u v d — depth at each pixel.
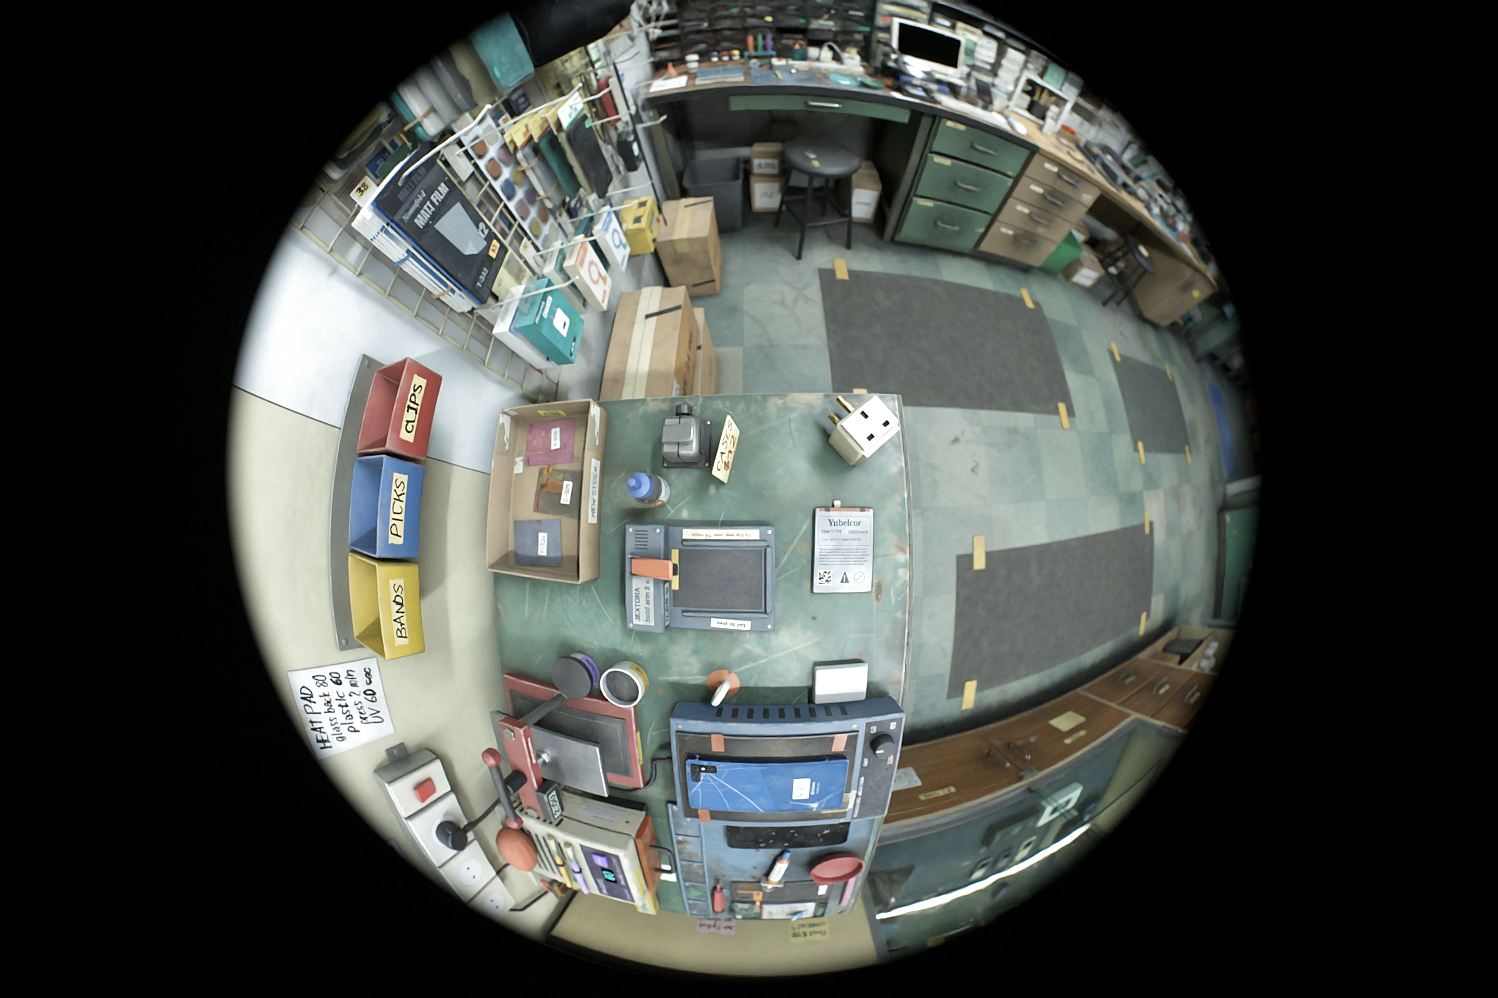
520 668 0.343
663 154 0.887
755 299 1.275
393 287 0.200
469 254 0.237
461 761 0.227
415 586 0.199
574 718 0.310
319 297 0.111
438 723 0.221
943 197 0.959
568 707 0.313
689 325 0.791
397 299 0.202
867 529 0.350
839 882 0.244
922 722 0.934
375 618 0.182
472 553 0.354
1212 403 1.000
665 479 0.378
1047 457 1.082
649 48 0.589
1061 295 1.226
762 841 0.269
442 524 0.306
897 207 1.092
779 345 1.229
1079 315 1.199
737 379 1.212
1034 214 0.864
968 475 1.096
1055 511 1.039
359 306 0.163
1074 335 1.177
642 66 0.602
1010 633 0.966
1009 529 1.046
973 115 0.547
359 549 0.165
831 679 0.314
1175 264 0.655
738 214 1.252
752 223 1.367
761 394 0.390
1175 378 1.082
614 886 0.181
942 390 1.158
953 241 1.187
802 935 0.193
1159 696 0.409
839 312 1.240
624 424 0.394
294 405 0.108
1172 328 1.154
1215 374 1.036
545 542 0.362
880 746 0.249
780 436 0.380
